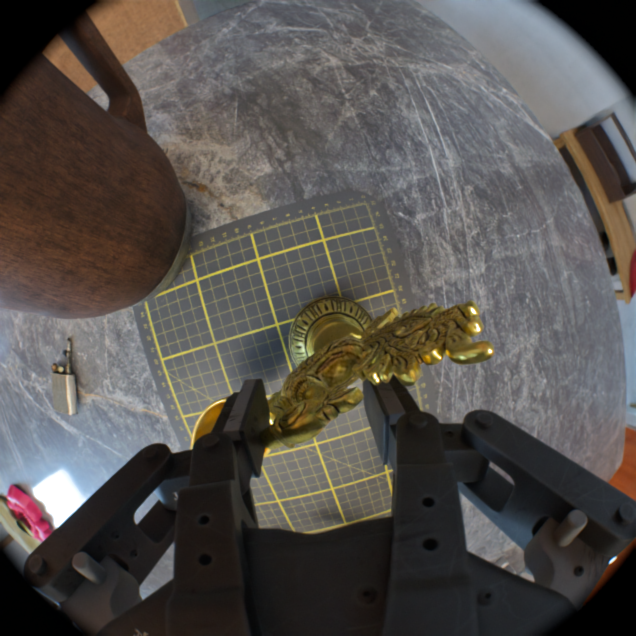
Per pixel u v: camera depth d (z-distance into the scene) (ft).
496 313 0.676
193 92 0.589
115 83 0.285
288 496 0.670
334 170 0.631
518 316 0.682
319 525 0.682
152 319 0.623
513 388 0.696
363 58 0.606
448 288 0.664
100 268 0.317
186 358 0.633
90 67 0.218
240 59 0.587
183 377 0.636
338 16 0.584
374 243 0.639
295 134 0.619
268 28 0.578
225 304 0.631
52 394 0.580
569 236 0.679
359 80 0.613
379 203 0.633
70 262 0.260
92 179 0.234
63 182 0.191
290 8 0.570
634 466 2.076
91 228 0.266
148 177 0.342
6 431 0.612
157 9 0.521
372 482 0.679
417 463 0.175
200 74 0.584
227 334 0.635
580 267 0.689
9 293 0.197
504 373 0.690
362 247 0.638
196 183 0.615
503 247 0.666
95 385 0.631
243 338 0.638
